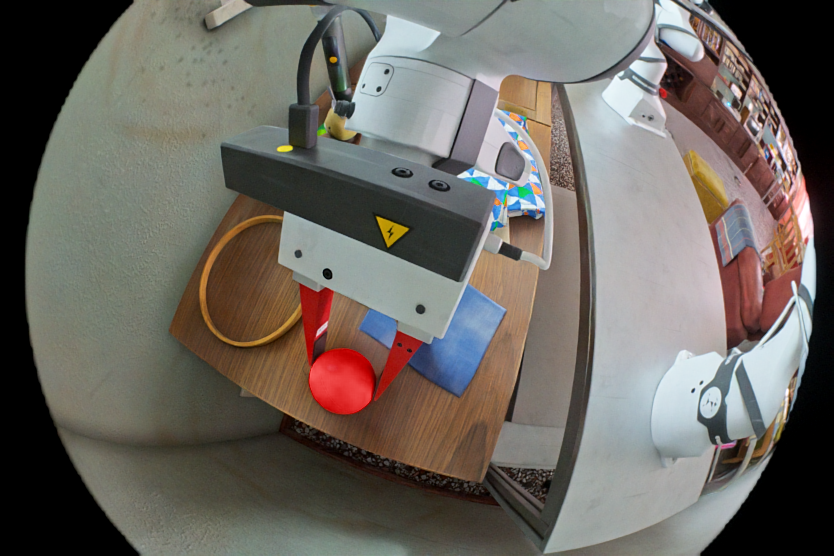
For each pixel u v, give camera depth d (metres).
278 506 0.365
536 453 0.748
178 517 0.153
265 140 0.104
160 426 0.304
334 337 0.296
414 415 0.266
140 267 0.260
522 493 0.383
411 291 0.172
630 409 0.272
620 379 0.290
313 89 0.519
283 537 0.270
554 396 0.731
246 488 0.367
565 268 0.894
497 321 0.304
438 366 0.284
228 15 0.192
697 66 1.352
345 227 0.103
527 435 0.774
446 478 0.843
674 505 0.185
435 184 0.096
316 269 0.187
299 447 0.774
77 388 0.111
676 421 0.217
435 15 0.067
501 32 0.068
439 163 0.148
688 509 0.354
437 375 0.280
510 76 0.518
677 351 0.298
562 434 0.768
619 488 0.227
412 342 0.206
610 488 0.229
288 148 0.100
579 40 0.059
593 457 0.252
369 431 0.258
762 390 0.079
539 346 0.792
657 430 0.244
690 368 0.244
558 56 0.071
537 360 0.776
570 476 0.248
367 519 0.459
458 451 0.251
